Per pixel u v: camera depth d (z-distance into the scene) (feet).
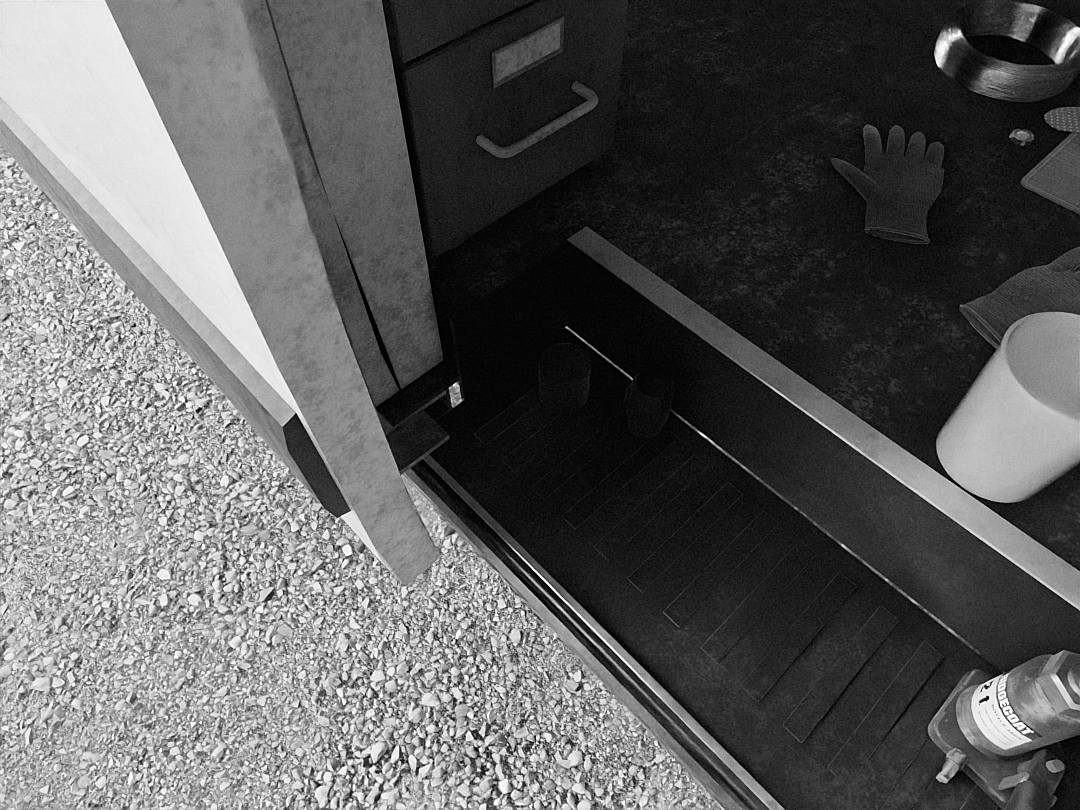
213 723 3.548
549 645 3.761
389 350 2.621
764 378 2.445
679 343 2.673
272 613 3.852
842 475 2.433
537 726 3.550
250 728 3.550
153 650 3.750
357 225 2.148
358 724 3.536
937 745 2.282
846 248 2.797
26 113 1.933
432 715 3.588
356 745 3.497
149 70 0.924
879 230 2.790
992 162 3.082
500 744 3.497
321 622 3.817
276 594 3.903
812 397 2.404
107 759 3.468
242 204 1.131
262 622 3.833
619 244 2.799
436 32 1.993
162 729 3.544
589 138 2.768
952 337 2.558
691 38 3.588
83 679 3.661
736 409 2.652
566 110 2.574
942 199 2.953
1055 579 2.067
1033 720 1.983
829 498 2.556
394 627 3.815
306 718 3.571
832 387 2.435
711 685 2.382
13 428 4.453
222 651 3.749
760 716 2.331
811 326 2.581
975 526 2.154
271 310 1.303
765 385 2.455
